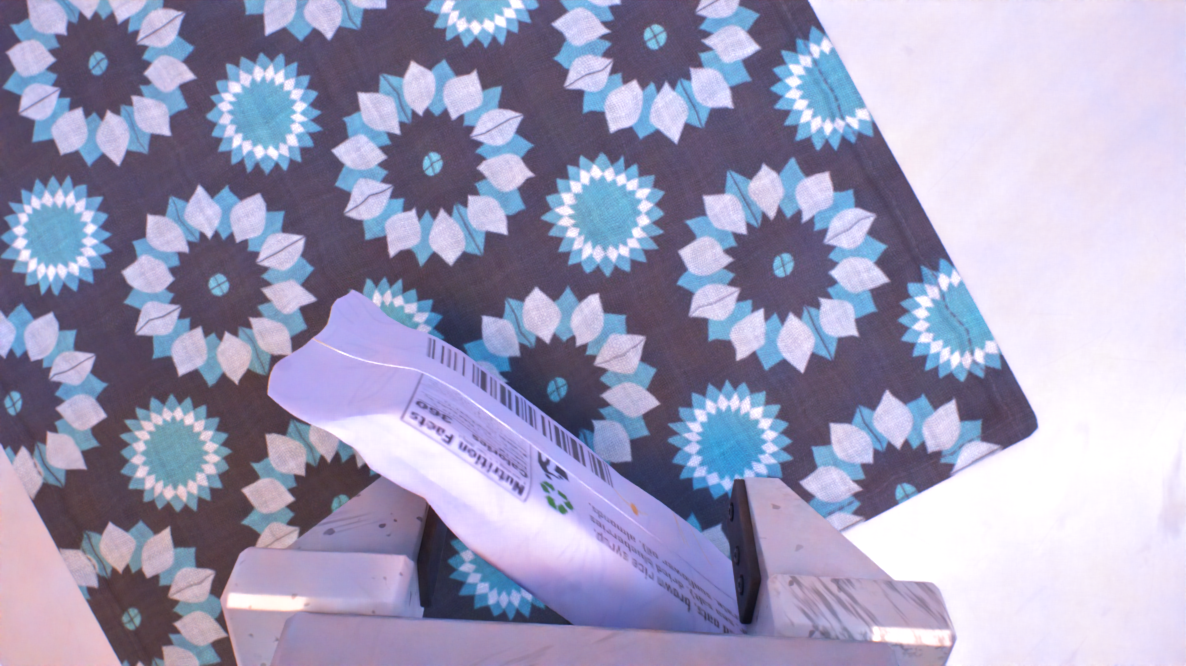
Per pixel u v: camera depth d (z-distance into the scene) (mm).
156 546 266
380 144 258
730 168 252
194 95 261
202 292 263
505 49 255
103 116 263
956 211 249
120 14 262
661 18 252
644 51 252
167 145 262
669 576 163
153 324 264
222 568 265
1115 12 244
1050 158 247
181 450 265
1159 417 247
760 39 250
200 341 263
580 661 124
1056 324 248
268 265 261
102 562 268
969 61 247
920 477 251
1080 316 248
